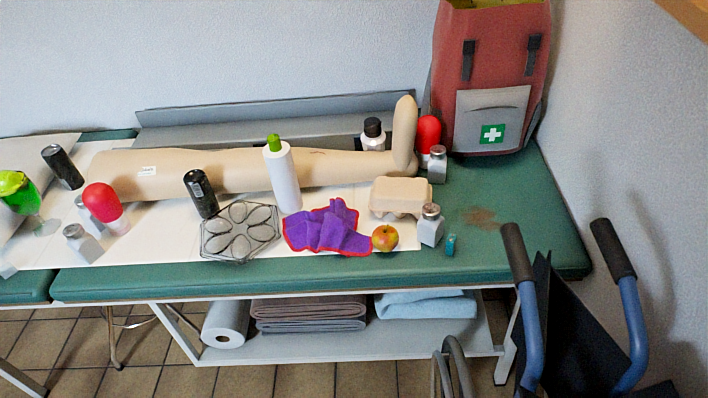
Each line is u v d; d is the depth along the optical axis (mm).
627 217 800
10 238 1123
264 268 988
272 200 1140
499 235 998
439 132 1096
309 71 1321
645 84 722
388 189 1032
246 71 1321
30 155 1233
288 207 1076
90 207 1008
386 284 962
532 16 930
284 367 1508
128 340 1633
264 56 1287
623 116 794
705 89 590
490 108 1020
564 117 1049
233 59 1294
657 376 736
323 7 1189
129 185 1092
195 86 1357
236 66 1310
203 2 1180
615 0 797
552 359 782
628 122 779
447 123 1119
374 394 1419
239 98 1386
